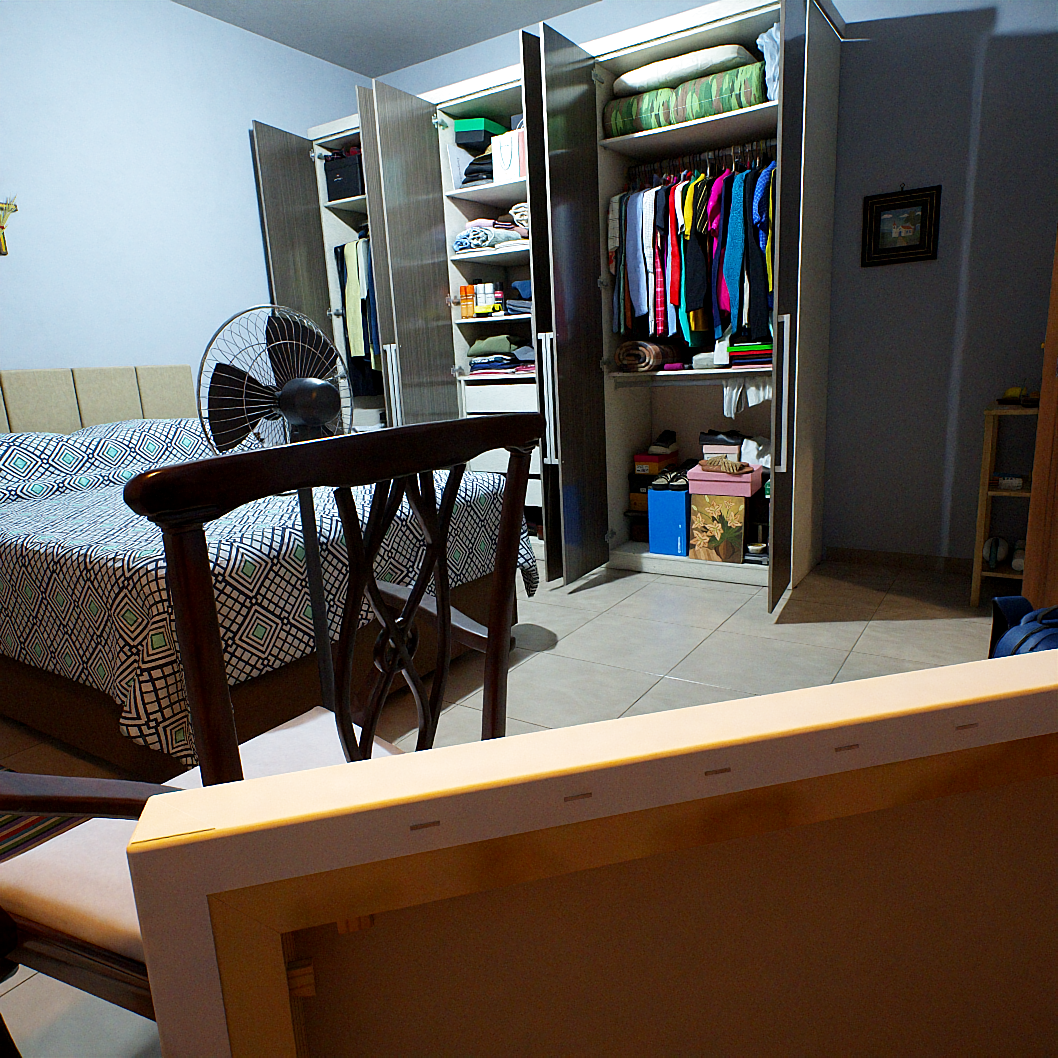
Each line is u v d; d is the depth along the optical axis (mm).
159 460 3171
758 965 343
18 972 1417
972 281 3240
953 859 358
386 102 3535
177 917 242
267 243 4064
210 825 243
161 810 252
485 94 3689
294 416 1617
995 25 3028
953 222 3233
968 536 3448
